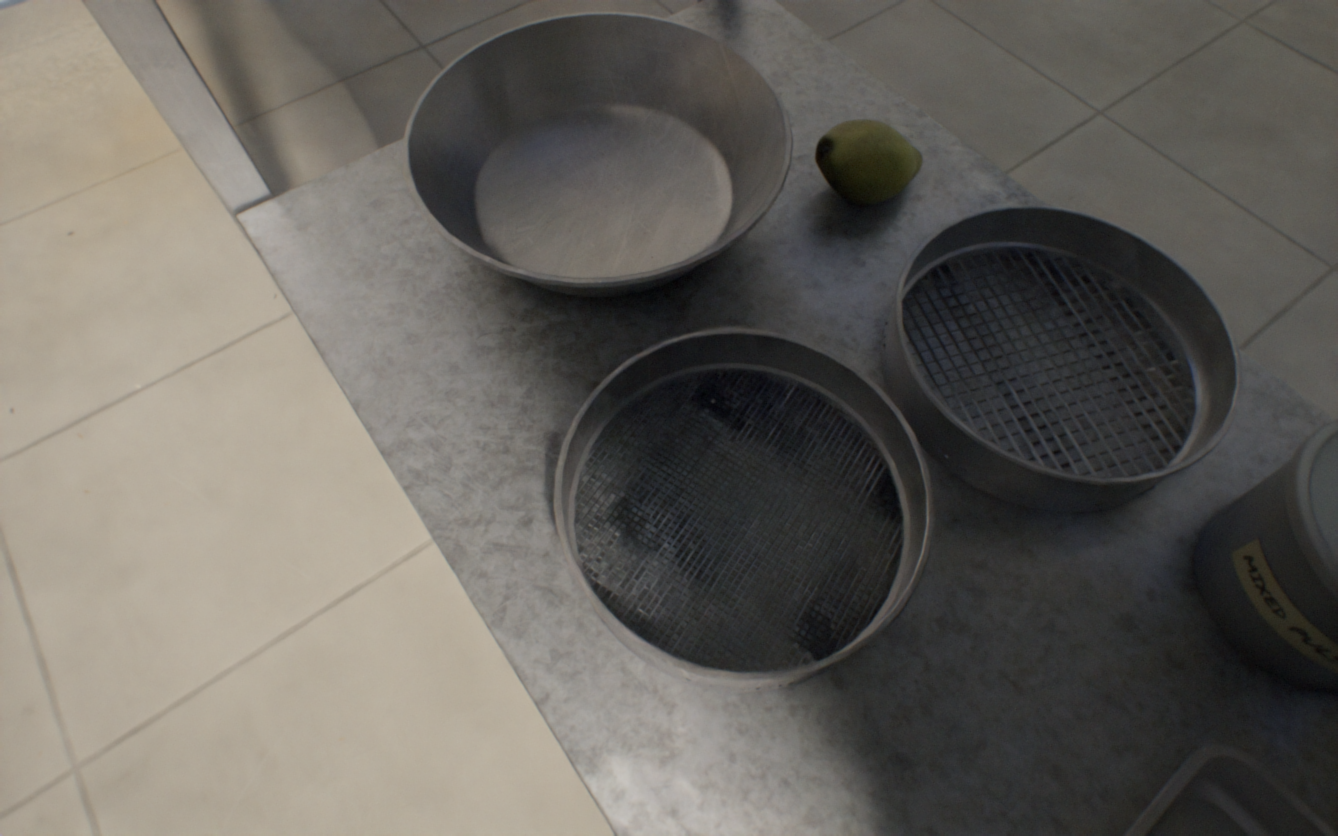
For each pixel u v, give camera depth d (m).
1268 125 0.929
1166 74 0.976
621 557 0.440
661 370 0.490
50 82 0.965
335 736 0.587
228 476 0.695
